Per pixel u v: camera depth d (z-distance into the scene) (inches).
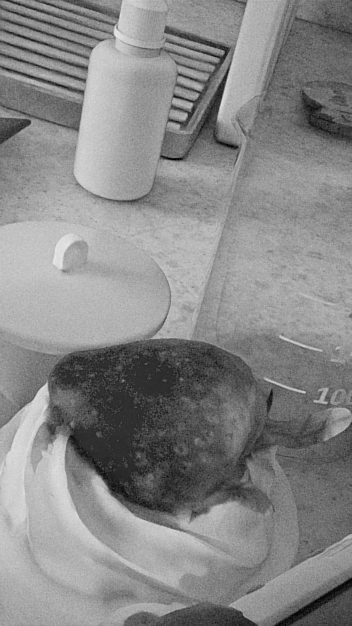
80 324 8.56
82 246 9.07
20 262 9.07
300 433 7.34
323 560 3.44
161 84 13.21
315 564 3.42
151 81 13.09
